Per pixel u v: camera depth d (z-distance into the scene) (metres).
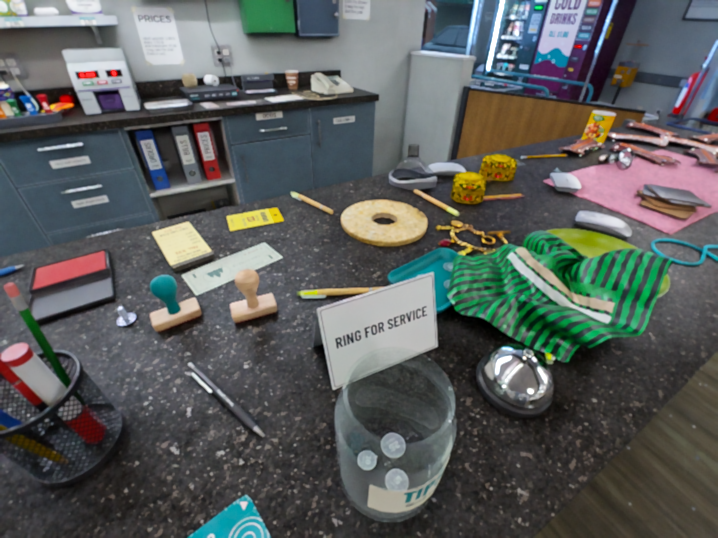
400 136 3.007
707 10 3.671
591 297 0.447
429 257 0.576
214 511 0.280
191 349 0.421
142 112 1.620
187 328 0.450
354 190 0.828
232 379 0.387
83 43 1.676
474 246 0.627
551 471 0.310
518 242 0.641
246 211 0.729
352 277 0.546
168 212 2.324
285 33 2.118
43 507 0.278
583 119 1.980
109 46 1.733
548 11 4.417
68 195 1.581
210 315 0.471
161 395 0.368
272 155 1.991
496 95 2.213
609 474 1.138
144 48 1.810
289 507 0.284
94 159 1.559
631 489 1.098
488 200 0.793
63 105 1.557
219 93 1.856
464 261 0.532
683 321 0.472
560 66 4.504
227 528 0.270
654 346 0.434
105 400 0.343
